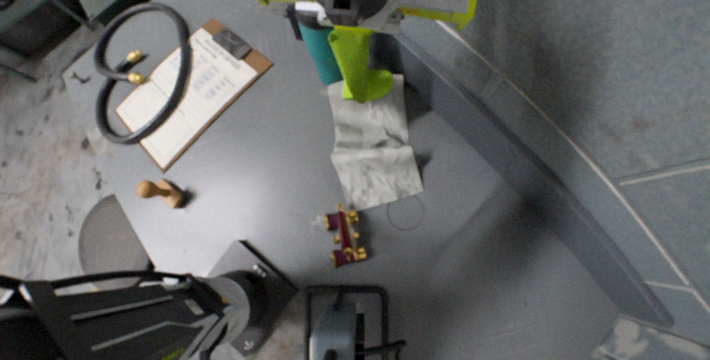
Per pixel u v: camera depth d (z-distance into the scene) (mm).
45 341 93
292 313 381
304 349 359
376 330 375
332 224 384
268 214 414
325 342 234
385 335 363
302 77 469
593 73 203
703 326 251
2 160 1350
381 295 377
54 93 1456
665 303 287
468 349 367
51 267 1198
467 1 162
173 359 175
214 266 382
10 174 1327
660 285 280
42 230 1245
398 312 381
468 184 423
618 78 186
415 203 417
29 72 1508
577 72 216
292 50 483
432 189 422
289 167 431
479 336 371
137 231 408
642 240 268
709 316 236
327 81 446
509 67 280
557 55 221
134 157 438
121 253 636
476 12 261
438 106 430
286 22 499
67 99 1441
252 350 368
